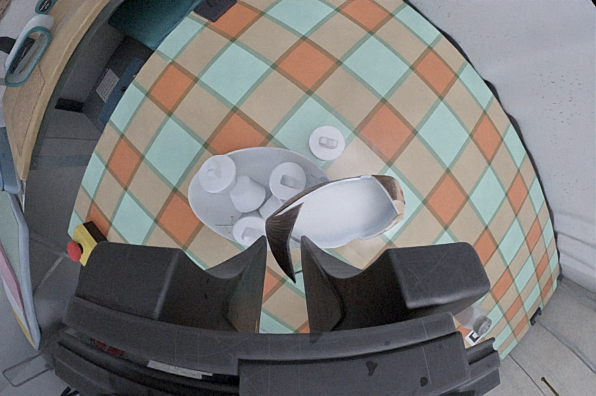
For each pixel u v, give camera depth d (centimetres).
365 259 35.0
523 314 38.2
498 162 31.5
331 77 30.3
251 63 30.1
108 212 34.6
